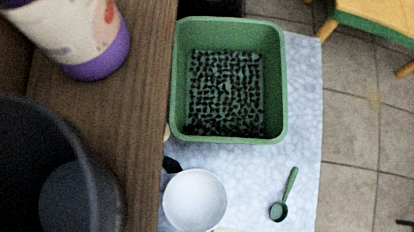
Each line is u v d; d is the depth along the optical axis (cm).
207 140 49.4
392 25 79.4
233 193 61.2
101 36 18.8
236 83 56.7
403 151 135.7
